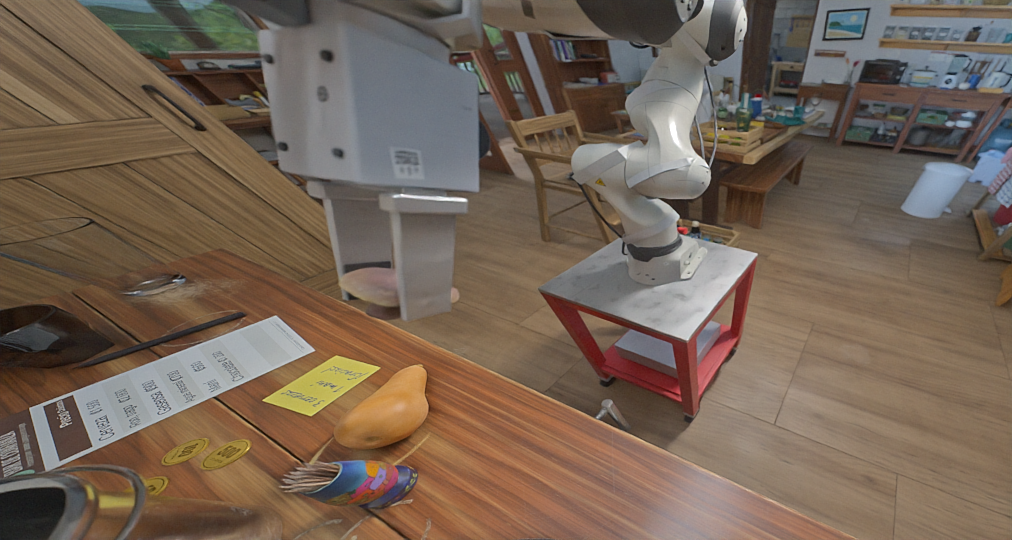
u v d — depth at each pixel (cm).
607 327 145.3
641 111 54.5
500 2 22.0
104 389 38.2
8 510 21.1
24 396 37.2
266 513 28.3
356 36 14.0
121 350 41.9
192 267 57.4
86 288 52.0
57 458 32.2
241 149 110.2
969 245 219.9
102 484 30.6
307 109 15.4
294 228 128.9
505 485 31.9
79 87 85.2
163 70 177.8
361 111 14.7
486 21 24.3
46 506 22.0
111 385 38.7
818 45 389.4
